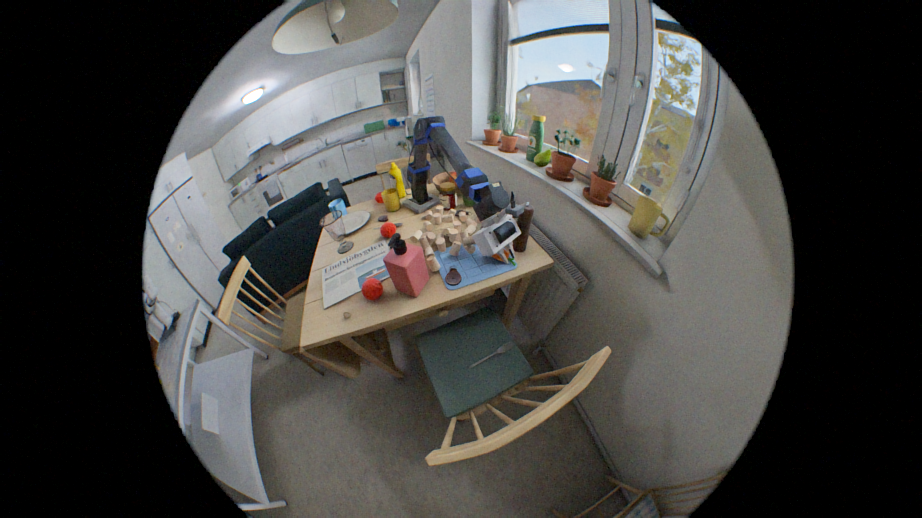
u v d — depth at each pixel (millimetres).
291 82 1068
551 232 784
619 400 549
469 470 662
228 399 420
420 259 481
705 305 223
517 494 542
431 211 822
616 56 227
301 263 1216
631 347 493
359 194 2731
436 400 935
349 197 2696
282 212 960
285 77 816
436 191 963
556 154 607
